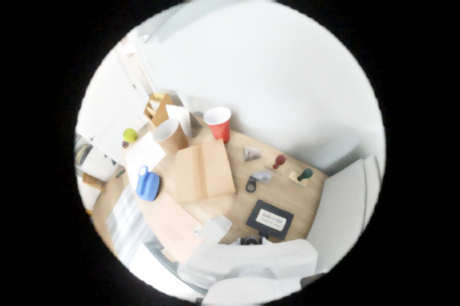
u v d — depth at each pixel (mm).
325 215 133
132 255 476
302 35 66
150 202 237
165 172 297
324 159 218
